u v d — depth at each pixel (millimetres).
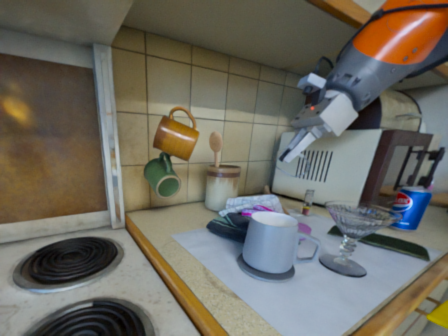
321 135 419
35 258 423
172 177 515
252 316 285
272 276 356
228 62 698
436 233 572
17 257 441
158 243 482
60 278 364
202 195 820
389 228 599
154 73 597
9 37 397
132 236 556
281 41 595
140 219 626
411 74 414
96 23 365
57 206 527
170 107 650
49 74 441
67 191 527
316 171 773
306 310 296
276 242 336
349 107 384
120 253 457
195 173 772
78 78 467
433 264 428
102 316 285
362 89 380
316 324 274
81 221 568
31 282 364
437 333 1099
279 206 546
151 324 283
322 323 275
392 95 705
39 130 462
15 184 471
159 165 538
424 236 551
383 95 658
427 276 381
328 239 519
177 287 339
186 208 739
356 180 670
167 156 517
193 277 364
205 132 739
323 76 893
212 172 674
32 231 518
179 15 482
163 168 527
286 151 466
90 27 378
